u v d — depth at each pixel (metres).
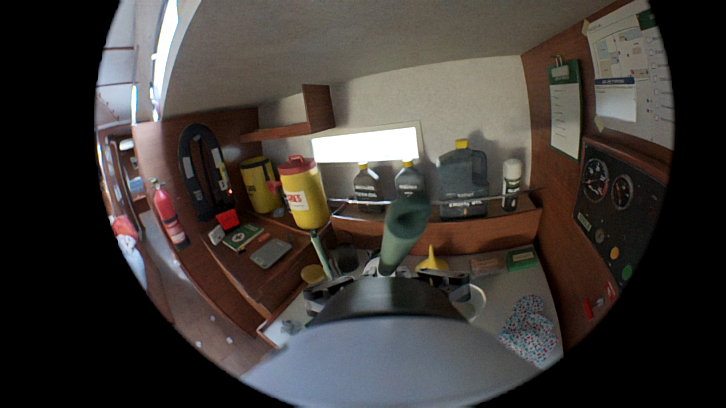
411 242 0.076
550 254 0.311
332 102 0.882
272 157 1.086
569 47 0.252
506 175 0.513
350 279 0.126
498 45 0.452
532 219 0.426
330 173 0.920
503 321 0.197
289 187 0.677
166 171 0.411
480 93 0.651
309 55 0.381
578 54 0.224
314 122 0.731
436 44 0.441
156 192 0.296
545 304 0.168
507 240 0.463
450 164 0.543
